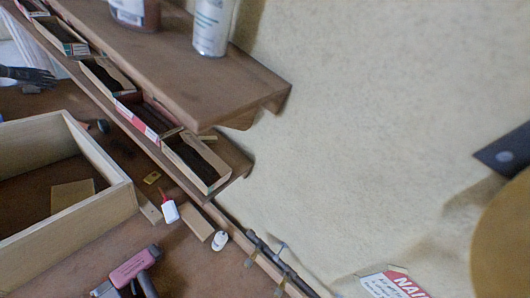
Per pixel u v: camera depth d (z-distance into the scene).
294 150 0.528
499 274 0.208
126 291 0.674
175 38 0.388
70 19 0.324
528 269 0.191
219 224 0.927
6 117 0.913
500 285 0.201
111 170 0.720
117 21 0.350
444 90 0.304
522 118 0.272
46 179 0.807
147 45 0.333
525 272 0.191
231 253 0.874
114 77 0.611
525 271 0.192
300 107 0.459
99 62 0.632
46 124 0.746
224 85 0.337
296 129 0.493
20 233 0.499
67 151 0.874
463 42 0.271
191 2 0.498
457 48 0.276
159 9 0.357
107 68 0.627
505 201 0.258
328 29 0.355
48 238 0.564
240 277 0.825
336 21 0.343
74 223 0.605
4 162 0.721
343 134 0.429
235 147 0.660
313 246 0.673
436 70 0.299
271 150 0.577
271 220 0.747
